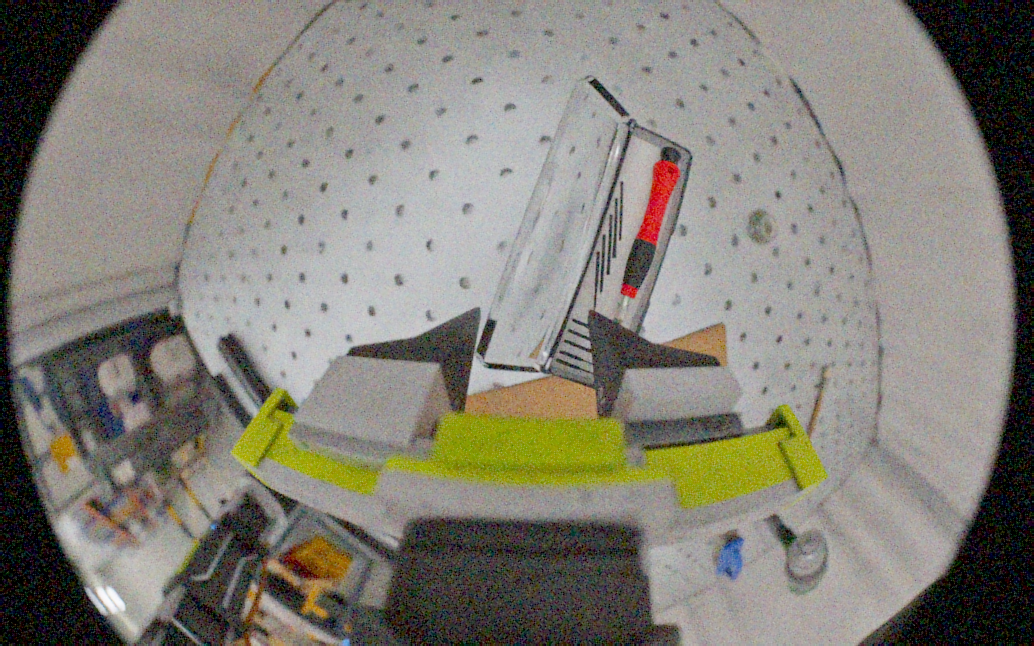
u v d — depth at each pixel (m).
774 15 0.102
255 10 0.108
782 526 0.189
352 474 0.059
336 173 0.256
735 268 0.246
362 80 0.226
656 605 0.434
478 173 0.249
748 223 0.232
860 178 0.157
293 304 0.298
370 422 0.061
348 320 0.295
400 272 0.277
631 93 0.214
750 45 0.165
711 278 0.252
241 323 0.316
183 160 0.197
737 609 0.297
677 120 0.216
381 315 0.290
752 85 0.185
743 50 0.171
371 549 0.377
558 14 0.193
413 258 0.273
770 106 0.189
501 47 0.211
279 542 0.904
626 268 0.136
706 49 0.183
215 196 0.271
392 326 0.292
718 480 0.052
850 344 0.243
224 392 0.340
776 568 0.310
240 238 0.283
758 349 0.263
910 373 0.150
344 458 0.057
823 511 0.316
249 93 0.222
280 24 0.161
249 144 0.249
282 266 0.287
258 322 0.311
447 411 0.086
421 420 0.065
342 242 0.274
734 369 0.272
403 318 0.288
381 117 0.243
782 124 0.192
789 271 0.237
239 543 0.149
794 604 0.183
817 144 0.189
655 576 0.386
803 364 0.261
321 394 0.068
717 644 0.242
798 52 0.120
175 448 0.953
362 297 0.287
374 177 0.263
